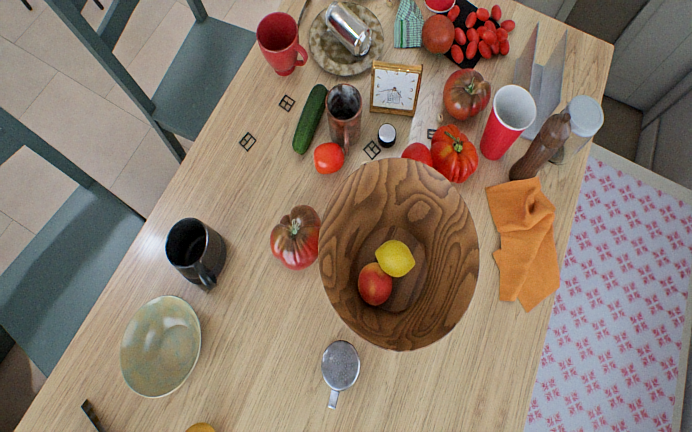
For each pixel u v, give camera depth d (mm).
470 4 971
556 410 957
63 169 1039
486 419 673
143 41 1870
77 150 1674
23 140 929
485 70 912
